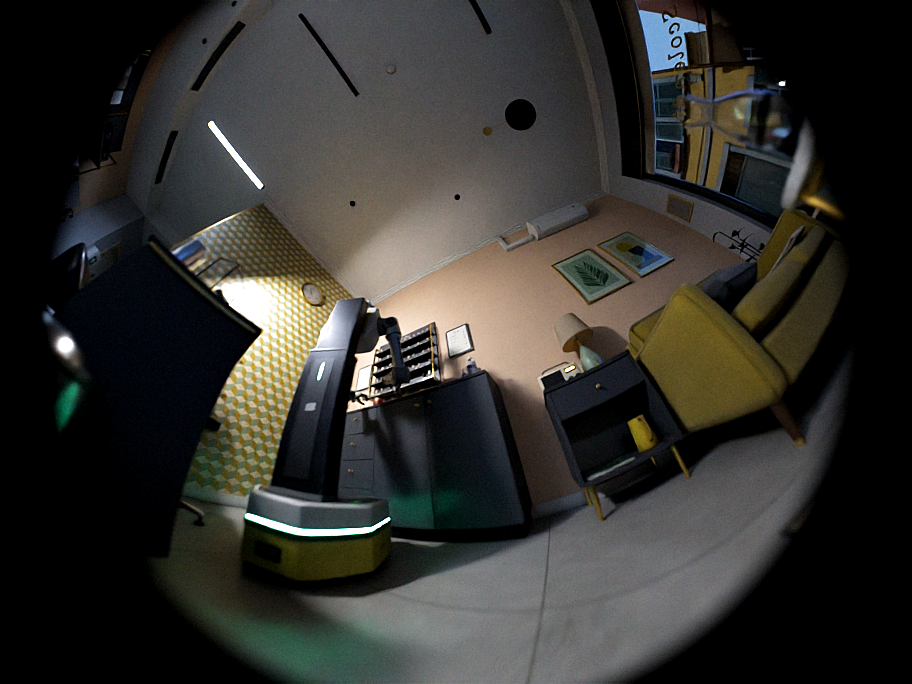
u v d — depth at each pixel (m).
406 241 2.474
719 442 0.306
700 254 0.915
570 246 1.802
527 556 0.332
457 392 1.026
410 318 2.309
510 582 0.225
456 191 2.089
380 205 2.072
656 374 0.560
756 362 0.142
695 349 0.336
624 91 0.831
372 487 0.829
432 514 0.637
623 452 0.649
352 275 2.695
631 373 0.627
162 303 0.196
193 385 0.236
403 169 1.816
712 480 0.181
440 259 2.749
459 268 2.520
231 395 0.860
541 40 0.775
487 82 1.189
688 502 0.187
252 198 1.534
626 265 1.293
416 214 2.233
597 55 0.706
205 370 0.279
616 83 0.829
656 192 1.304
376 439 1.042
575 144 1.672
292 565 0.174
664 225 1.291
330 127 1.302
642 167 1.303
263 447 0.909
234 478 0.603
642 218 1.506
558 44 0.779
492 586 0.223
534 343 1.355
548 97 1.277
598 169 1.890
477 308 1.877
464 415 0.920
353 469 0.952
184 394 0.206
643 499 0.359
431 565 0.362
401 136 1.547
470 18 0.641
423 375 1.575
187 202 1.114
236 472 0.637
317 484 0.406
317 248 2.278
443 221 2.350
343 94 1.085
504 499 0.583
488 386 0.966
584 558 0.226
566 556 0.266
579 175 1.974
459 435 0.860
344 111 1.220
